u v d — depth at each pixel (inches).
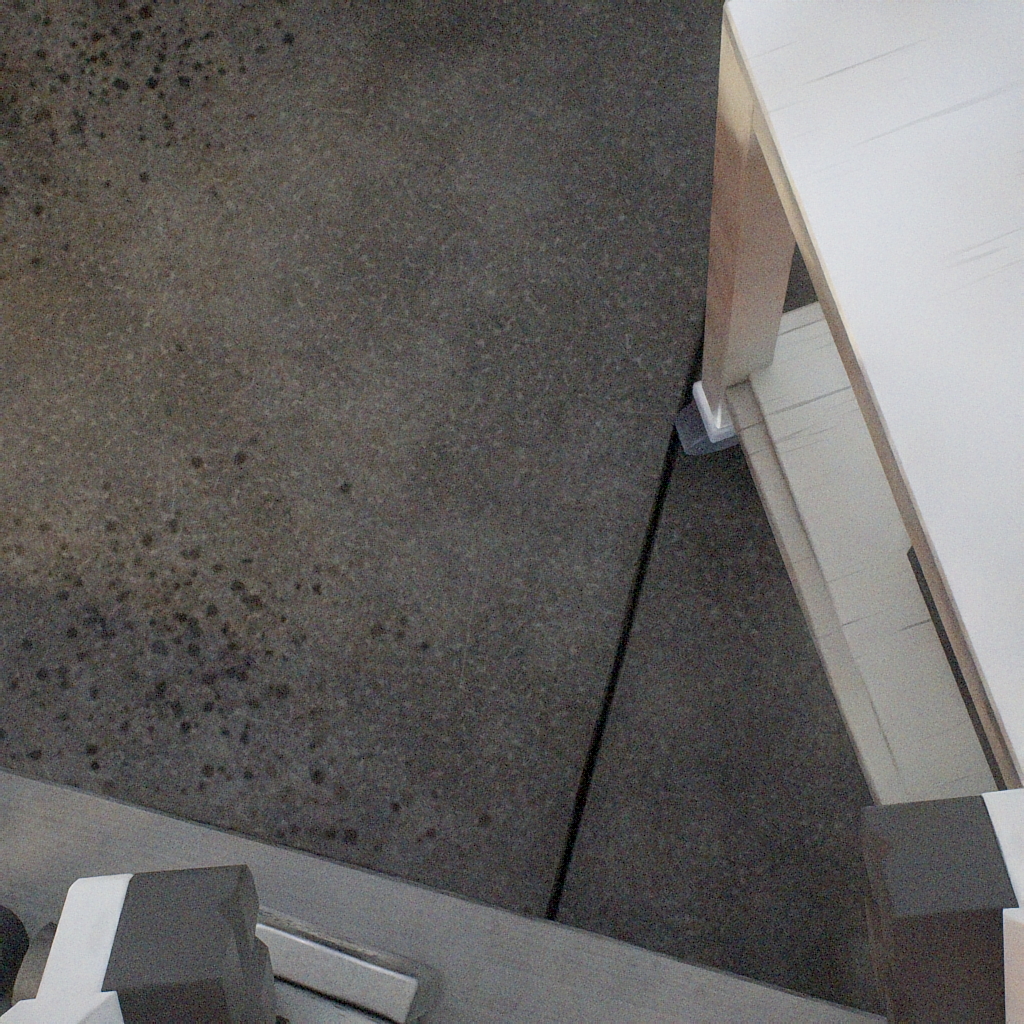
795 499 47.52
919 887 6.57
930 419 29.06
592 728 55.63
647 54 58.51
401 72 59.00
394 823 55.63
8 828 22.17
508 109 58.58
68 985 6.63
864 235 29.56
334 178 58.66
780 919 54.46
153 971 6.64
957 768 46.25
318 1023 19.50
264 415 57.72
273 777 56.09
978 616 28.58
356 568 56.82
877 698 46.63
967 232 29.45
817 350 48.00
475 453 57.08
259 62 59.38
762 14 30.19
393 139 58.70
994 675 28.44
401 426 57.36
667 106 58.23
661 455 56.66
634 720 55.57
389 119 58.81
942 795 46.18
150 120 59.35
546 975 21.49
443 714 56.00
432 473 57.08
